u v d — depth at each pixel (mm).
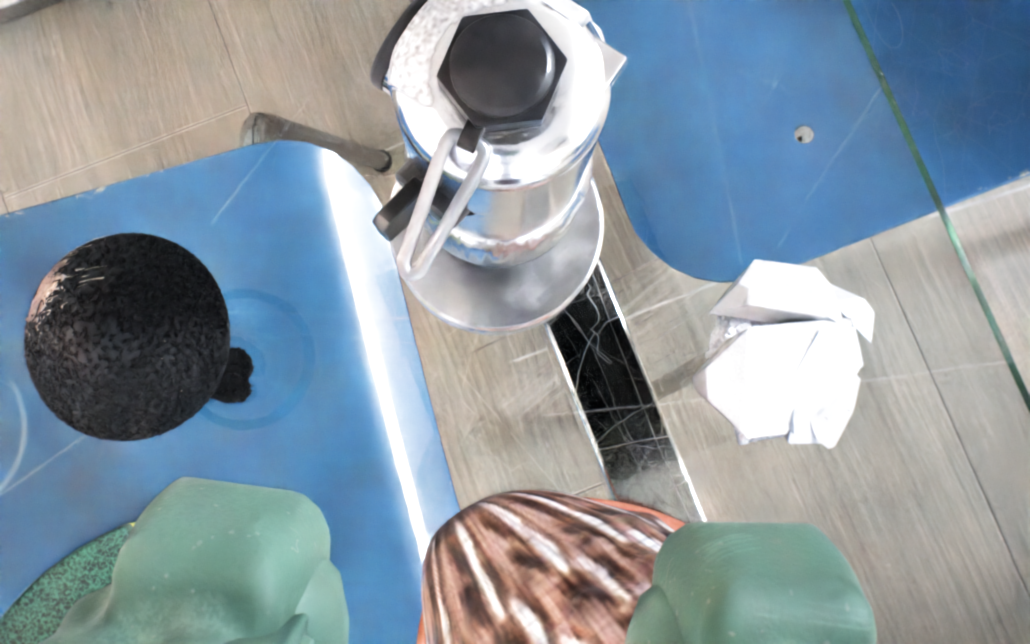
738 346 510
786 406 516
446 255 517
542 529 481
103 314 415
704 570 116
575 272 514
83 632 116
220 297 442
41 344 426
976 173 840
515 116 280
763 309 516
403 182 328
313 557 120
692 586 116
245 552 115
